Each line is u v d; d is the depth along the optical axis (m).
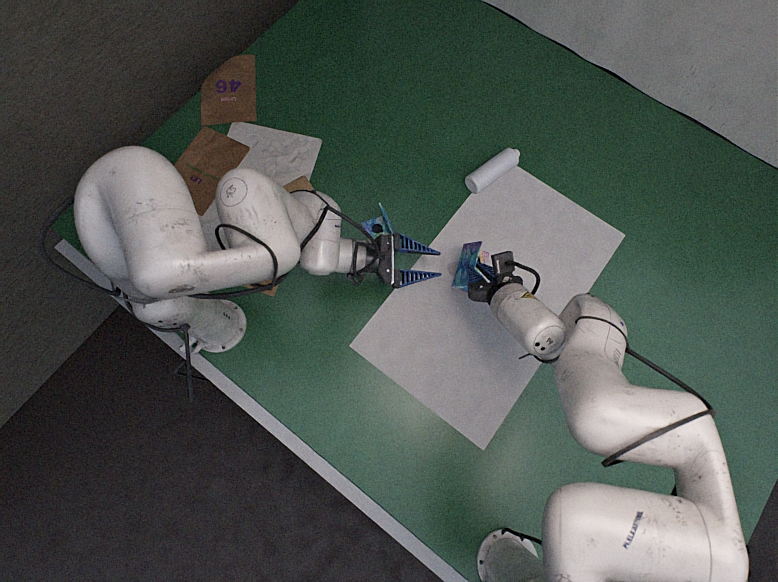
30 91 1.094
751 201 1.111
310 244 0.773
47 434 1.716
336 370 0.971
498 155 1.086
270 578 1.583
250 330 0.995
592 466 0.920
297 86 1.196
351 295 1.023
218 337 0.921
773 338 1.007
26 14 0.994
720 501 0.394
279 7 1.613
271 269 0.521
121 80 1.274
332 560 1.602
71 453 1.697
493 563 0.805
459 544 0.874
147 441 1.714
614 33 1.134
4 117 1.080
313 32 1.252
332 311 1.011
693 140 1.163
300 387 0.959
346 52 1.232
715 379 0.977
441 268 1.045
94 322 1.799
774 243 1.078
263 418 0.942
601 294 1.032
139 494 1.658
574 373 0.530
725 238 1.080
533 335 0.660
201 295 0.575
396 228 1.075
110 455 1.697
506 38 1.255
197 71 1.479
